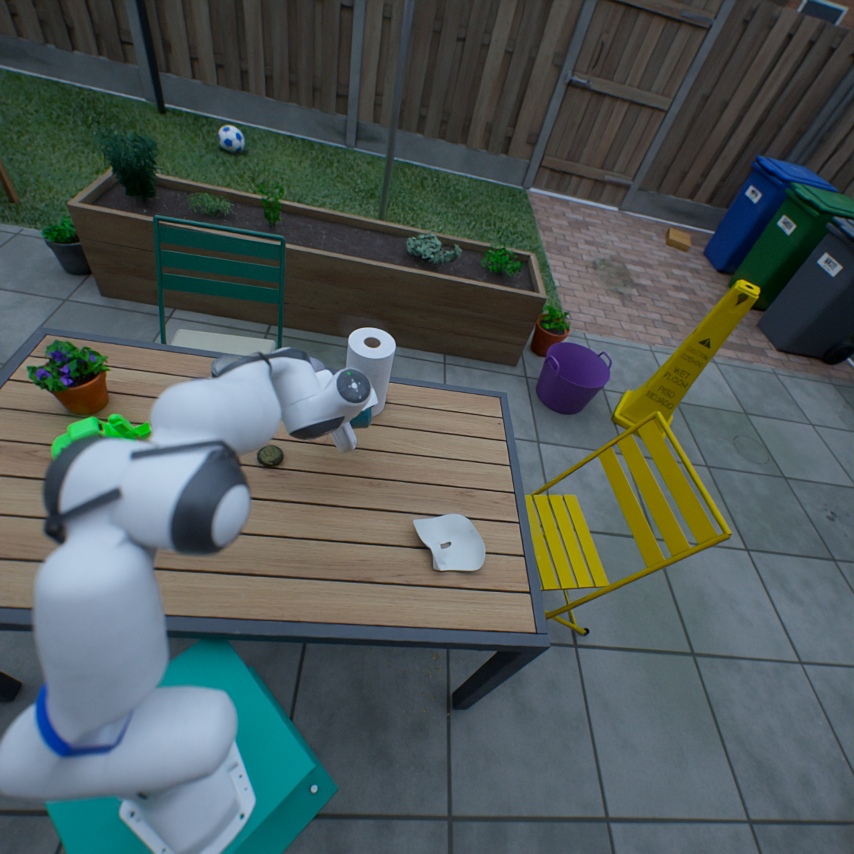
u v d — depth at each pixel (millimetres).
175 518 466
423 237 2499
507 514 1228
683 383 2408
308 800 1310
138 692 499
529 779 1465
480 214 4163
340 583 1015
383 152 4598
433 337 2667
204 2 3767
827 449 2954
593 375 2690
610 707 1657
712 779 1575
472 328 2618
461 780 1426
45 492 488
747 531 2348
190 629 896
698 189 4870
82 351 1077
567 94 4223
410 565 1077
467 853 1319
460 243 2706
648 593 1994
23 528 953
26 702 1331
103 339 1329
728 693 1781
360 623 970
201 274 2373
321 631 943
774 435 2933
